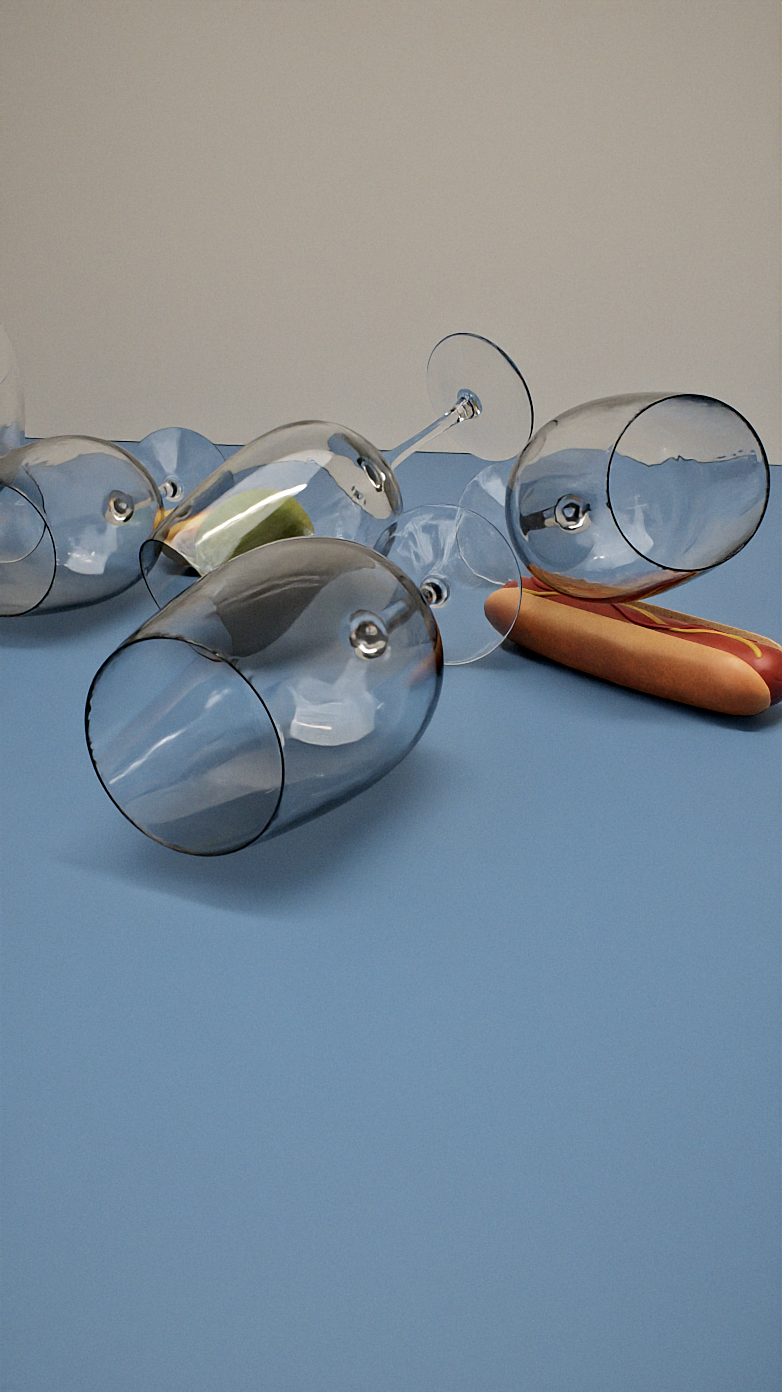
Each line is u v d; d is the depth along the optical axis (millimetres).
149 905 283
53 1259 182
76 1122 211
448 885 293
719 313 888
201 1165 201
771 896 290
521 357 926
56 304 969
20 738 380
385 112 865
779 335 887
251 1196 195
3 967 257
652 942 270
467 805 337
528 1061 229
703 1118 214
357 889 291
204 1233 187
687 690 399
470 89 849
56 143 913
